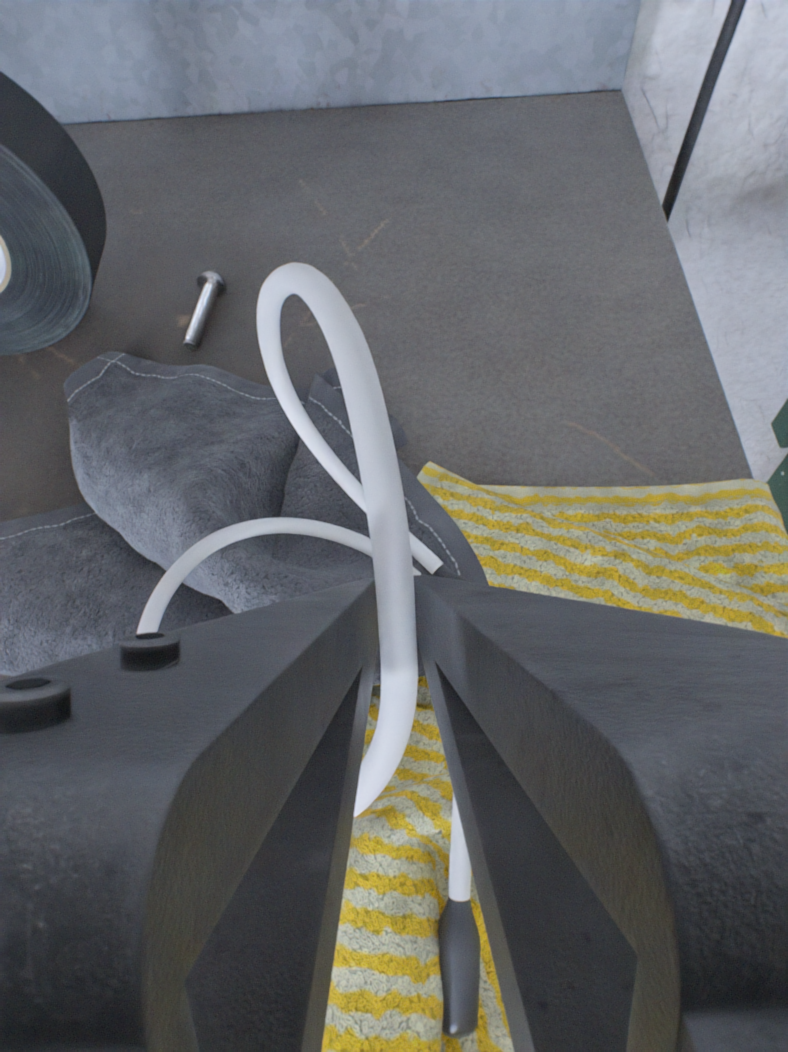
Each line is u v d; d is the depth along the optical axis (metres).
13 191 0.274
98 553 0.267
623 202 0.387
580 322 0.339
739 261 0.600
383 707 0.101
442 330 0.342
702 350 0.325
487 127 0.434
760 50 0.455
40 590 0.254
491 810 0.070
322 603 0.079
